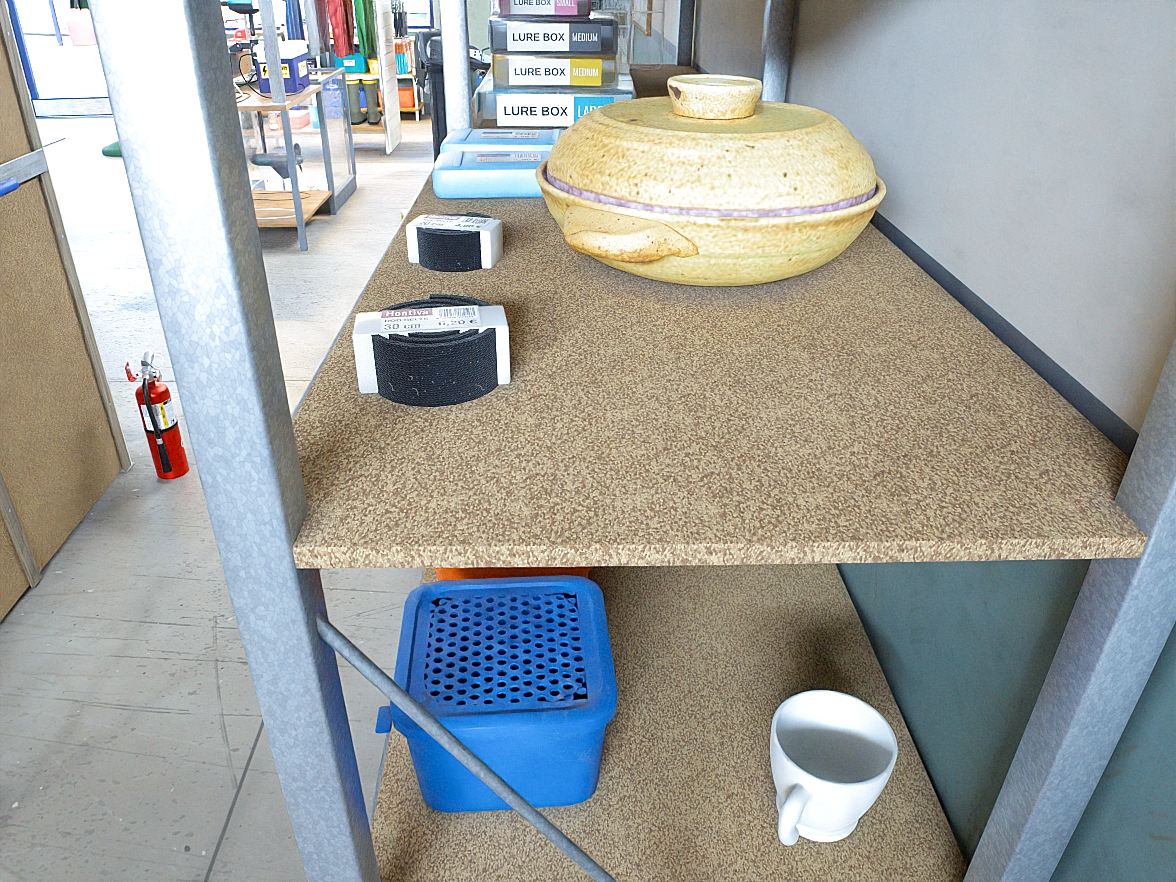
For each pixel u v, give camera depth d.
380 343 0.468
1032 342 0.542
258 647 0.391
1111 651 0.409
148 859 1.625
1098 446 0.447
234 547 0.362
